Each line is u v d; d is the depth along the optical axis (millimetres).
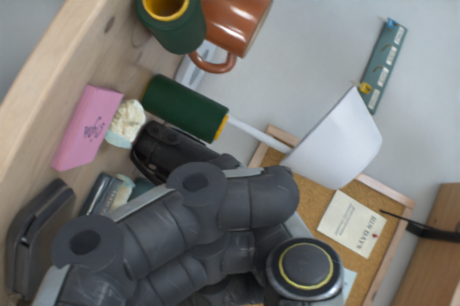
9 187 251
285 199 131
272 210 131
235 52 445
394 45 944
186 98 476
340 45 942
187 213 125
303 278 130
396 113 936
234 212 130
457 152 943
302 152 629
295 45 930
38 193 308
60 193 315
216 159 183
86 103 302
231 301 172
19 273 301
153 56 444
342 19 952
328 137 610
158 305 137
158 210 122
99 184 465
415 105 945
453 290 690
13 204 269
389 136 927
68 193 322
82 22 251
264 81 911
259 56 917
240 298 171
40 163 285
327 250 141
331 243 871
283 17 936
